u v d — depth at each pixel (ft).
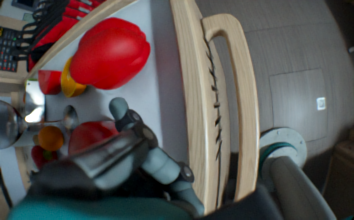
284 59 2.231
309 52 1.820
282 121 2.207
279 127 2.206
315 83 1.743
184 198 0.165
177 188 0.181
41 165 0.828
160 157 0.193
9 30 1.637
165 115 0.516
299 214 0.492
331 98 1.426
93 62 0.411
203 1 3.318
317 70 1.702
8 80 1.630
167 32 0.532
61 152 0.971
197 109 0.393
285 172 1.320
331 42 1.347
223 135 0.979
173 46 0.516
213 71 0.771
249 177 0.489
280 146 1.916
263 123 2.460
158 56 0.547
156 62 0.550
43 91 0.877
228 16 0.593
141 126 0.211
